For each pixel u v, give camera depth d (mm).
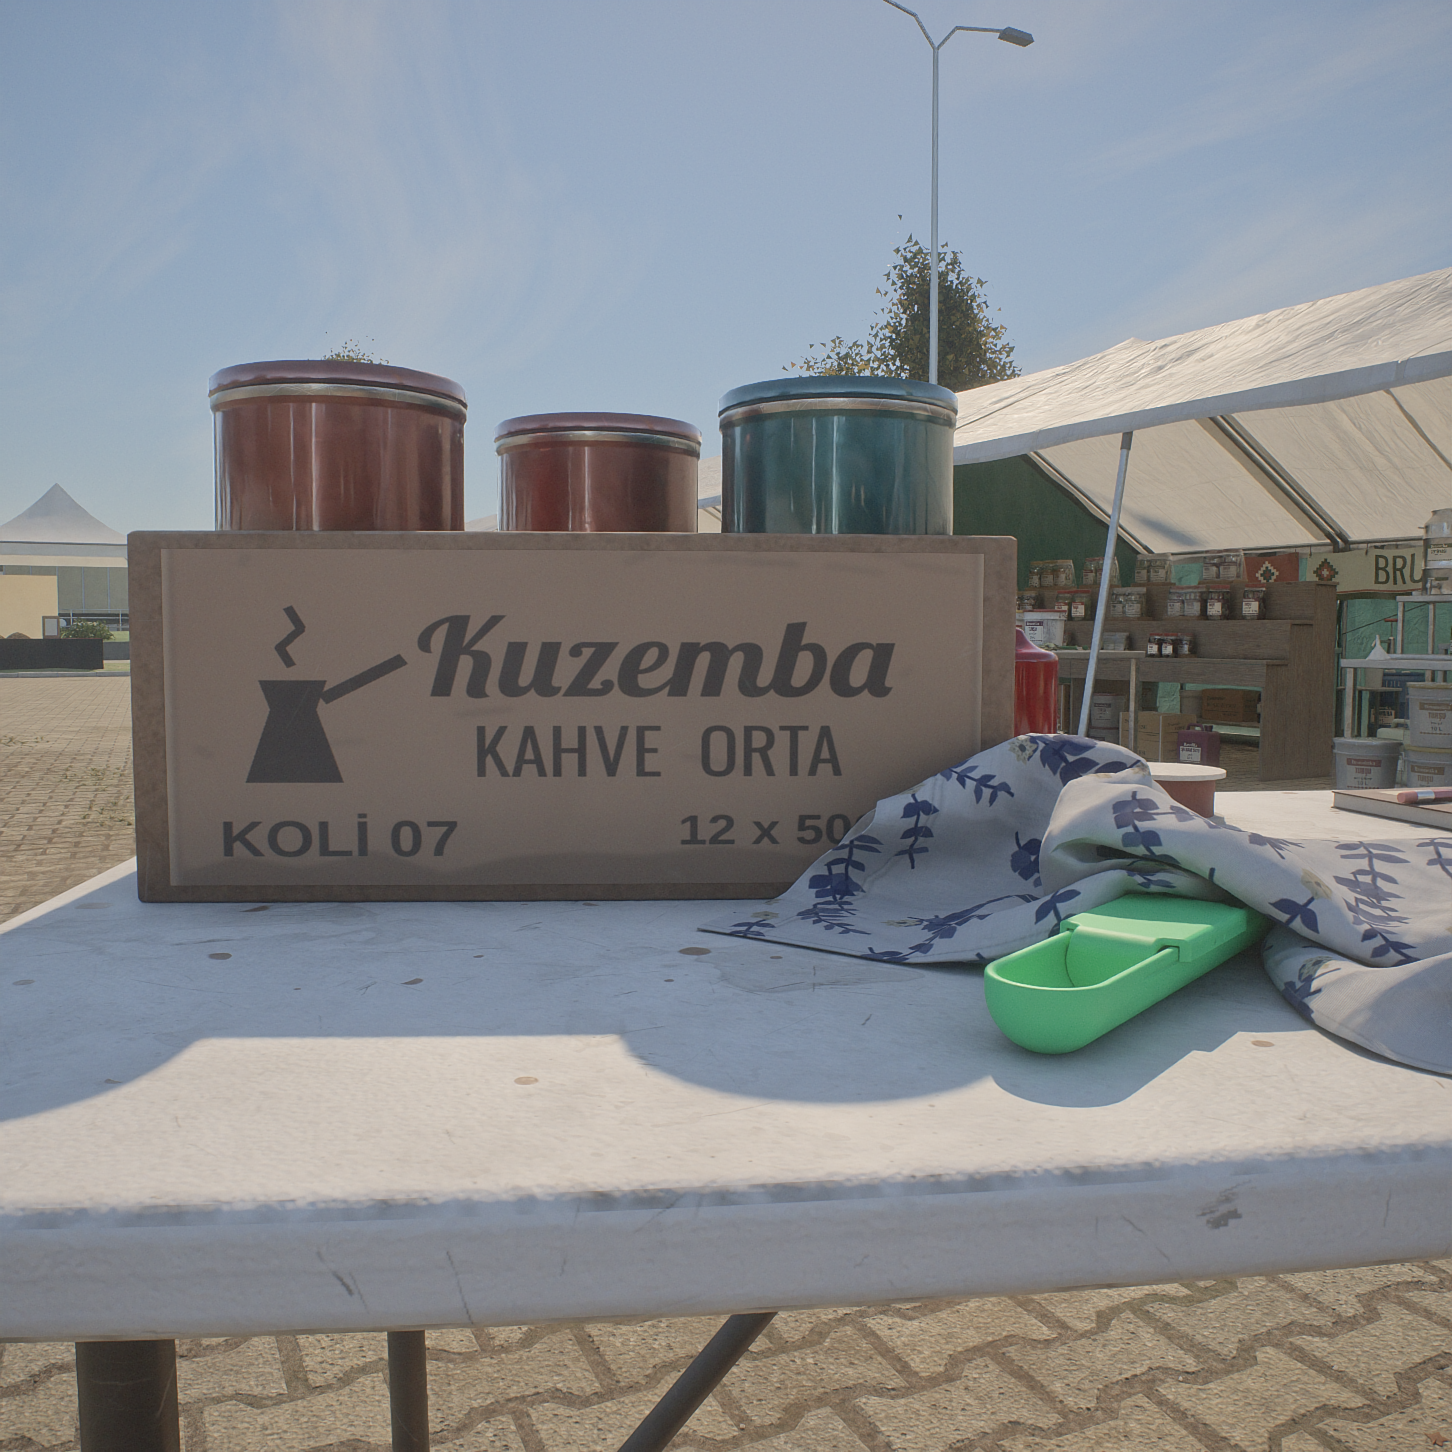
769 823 502
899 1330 1552
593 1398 1410
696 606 494
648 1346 1513
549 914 478
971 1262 248
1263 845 385
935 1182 249
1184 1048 323
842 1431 1347
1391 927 369
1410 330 5646
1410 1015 316
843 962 409
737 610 495
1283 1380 1428
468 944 431
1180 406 5611
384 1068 307
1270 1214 255
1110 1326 1555
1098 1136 266
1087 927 360
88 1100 282
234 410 499
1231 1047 323
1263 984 382
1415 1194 259
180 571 481
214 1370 1445
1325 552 10047
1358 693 9060
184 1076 299
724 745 499
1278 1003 362
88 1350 287
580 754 496
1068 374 8355
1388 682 8904
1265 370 5717
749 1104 285
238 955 412
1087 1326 1556
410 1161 252
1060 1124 273
